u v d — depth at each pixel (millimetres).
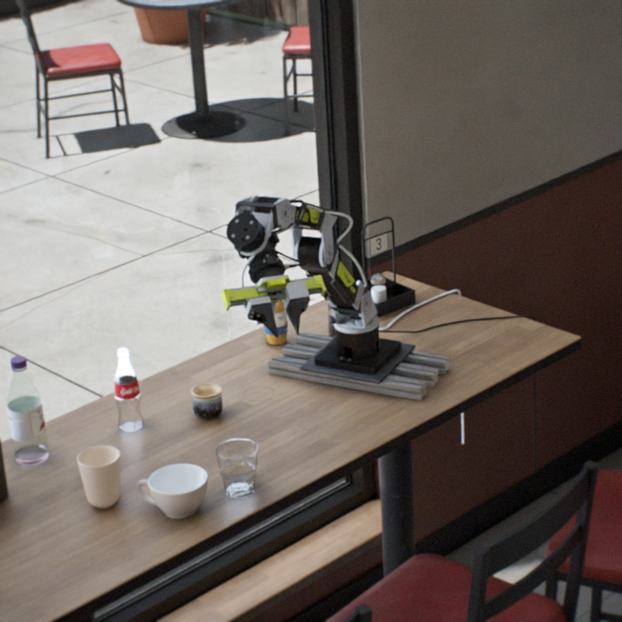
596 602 3810
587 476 3014
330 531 4345
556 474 5058
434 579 3280
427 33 4136
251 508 3019
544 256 4729
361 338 3430
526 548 2863
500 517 4905
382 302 3757
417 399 3374
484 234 4508
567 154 4681
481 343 3606
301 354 3546
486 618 2865
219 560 4170
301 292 2902
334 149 4097
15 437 3192
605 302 5011
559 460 5049
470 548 4792
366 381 3397
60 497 3095
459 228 4425
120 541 2940
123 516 3019
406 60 4107
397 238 4257
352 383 3436
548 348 3564
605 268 4964
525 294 4712
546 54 4496
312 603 4396
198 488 2968
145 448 3253
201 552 2935
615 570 3308
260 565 4214
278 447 3226
